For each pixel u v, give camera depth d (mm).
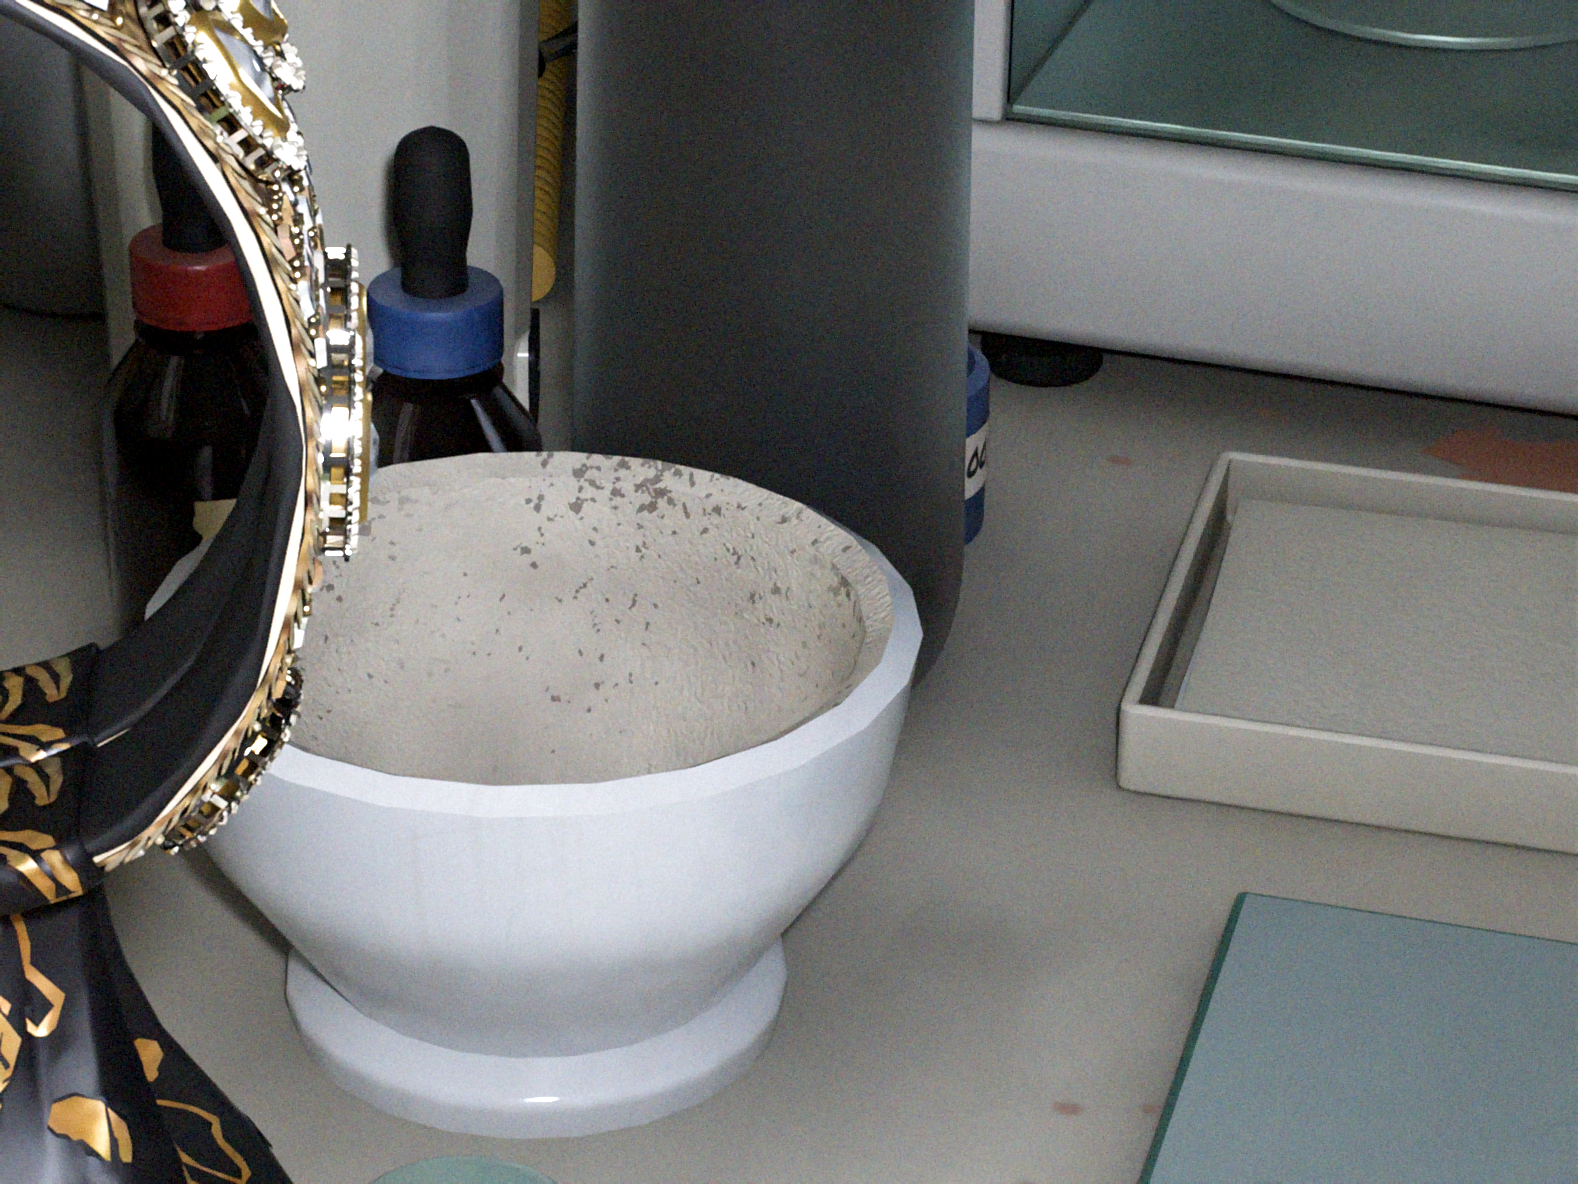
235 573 354
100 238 820
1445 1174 612
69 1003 362
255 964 673
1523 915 695
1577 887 704
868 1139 631
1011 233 871
